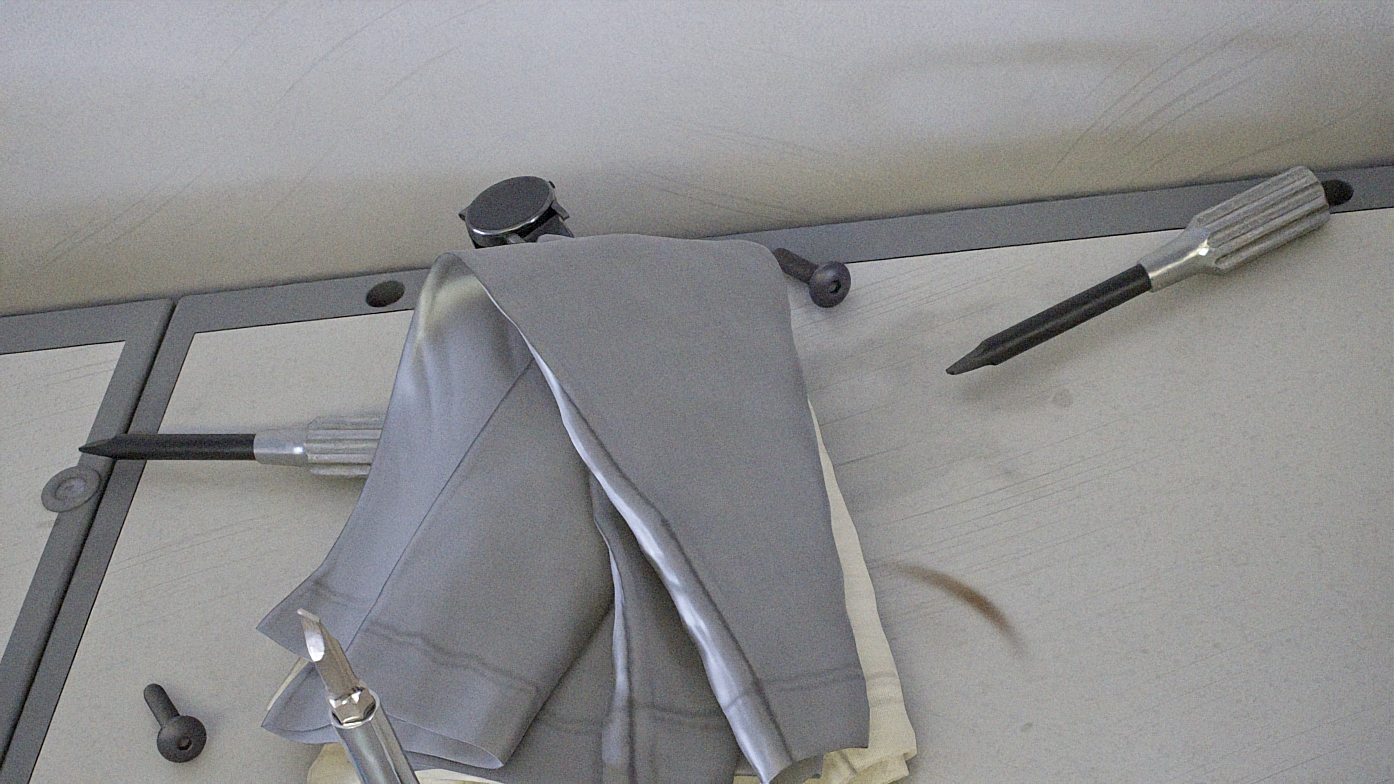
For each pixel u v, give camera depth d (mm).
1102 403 884
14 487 986
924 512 872
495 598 824
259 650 901
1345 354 873
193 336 1041
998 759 799
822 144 1008
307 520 937
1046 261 935
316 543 929
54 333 1039
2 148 1061
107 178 1063
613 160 1025
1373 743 770
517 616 821
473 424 876
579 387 853
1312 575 816
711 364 858
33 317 1049
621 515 834
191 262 1083
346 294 1012
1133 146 989
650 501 825
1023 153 998
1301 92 965
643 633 808
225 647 906
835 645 805
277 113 1033
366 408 968
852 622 823
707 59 992
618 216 1041
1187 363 887
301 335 1003
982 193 1011
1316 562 819
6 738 903
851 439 901
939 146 1001
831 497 861
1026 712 808
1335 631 800
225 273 1084
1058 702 808
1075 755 794
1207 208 933
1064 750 796
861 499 882
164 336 1023
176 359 1011
